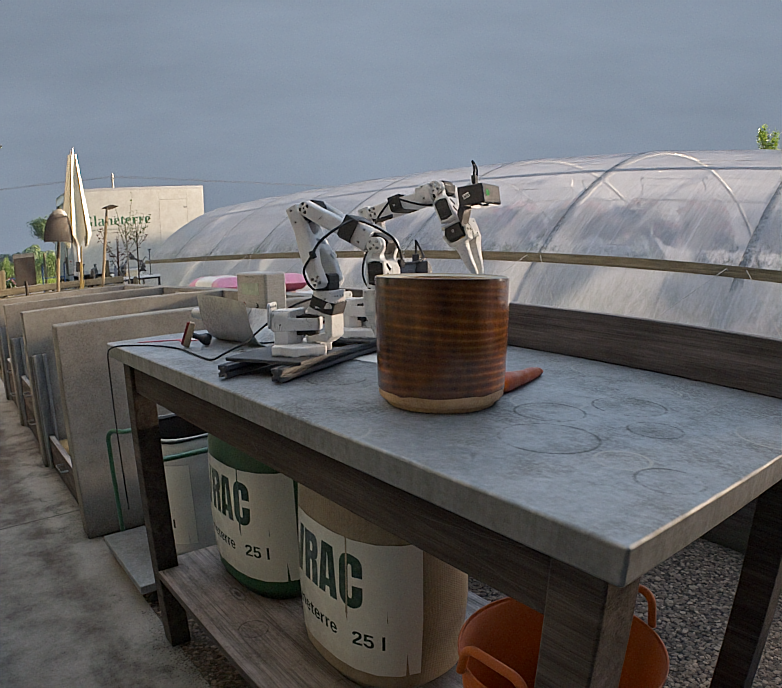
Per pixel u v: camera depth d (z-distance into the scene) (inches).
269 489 54.02
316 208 35.82
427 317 27.94
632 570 17.01
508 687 43.04
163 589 64.90
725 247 172.99
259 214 458.17
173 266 510.74
